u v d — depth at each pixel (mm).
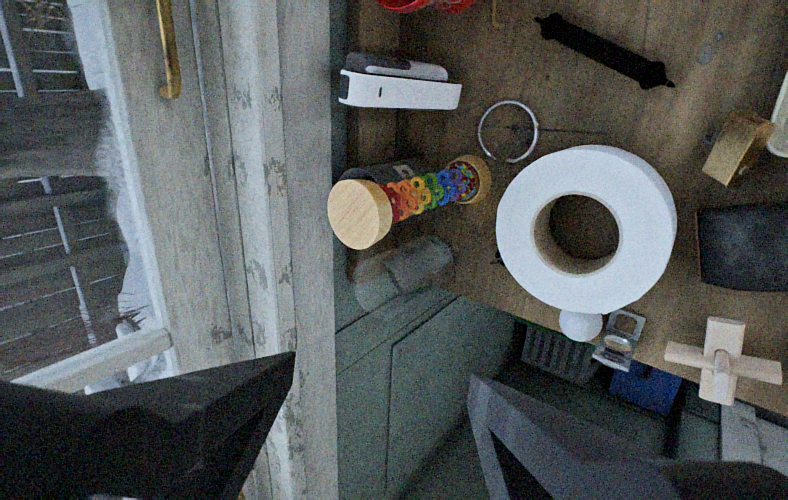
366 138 474
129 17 302
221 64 335
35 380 327
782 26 284
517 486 86
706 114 326
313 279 471
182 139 359
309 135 409
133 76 315
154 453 53
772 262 299
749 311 345
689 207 351
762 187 317
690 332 378
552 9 371
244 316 436
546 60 387
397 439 810
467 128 456
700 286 363
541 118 405
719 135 310
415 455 914
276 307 394
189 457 62
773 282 302
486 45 417
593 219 403
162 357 416
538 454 75
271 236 366
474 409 110
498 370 1328
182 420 58
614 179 333
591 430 78
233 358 472
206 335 434
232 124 349
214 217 405
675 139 343
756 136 283
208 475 79
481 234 484
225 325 450
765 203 310
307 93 393
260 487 555
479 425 105
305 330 483
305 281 461
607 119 370
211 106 360
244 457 85
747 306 345
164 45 300
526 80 403
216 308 435
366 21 425
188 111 357
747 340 352
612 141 373
